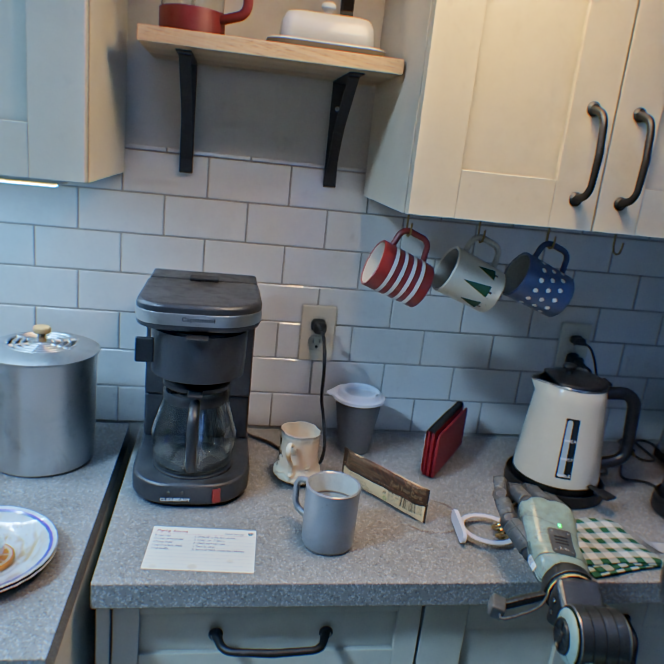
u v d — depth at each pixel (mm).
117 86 1059
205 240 1248
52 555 862
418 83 927
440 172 936
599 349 1437
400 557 974
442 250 1322
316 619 971
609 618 748
